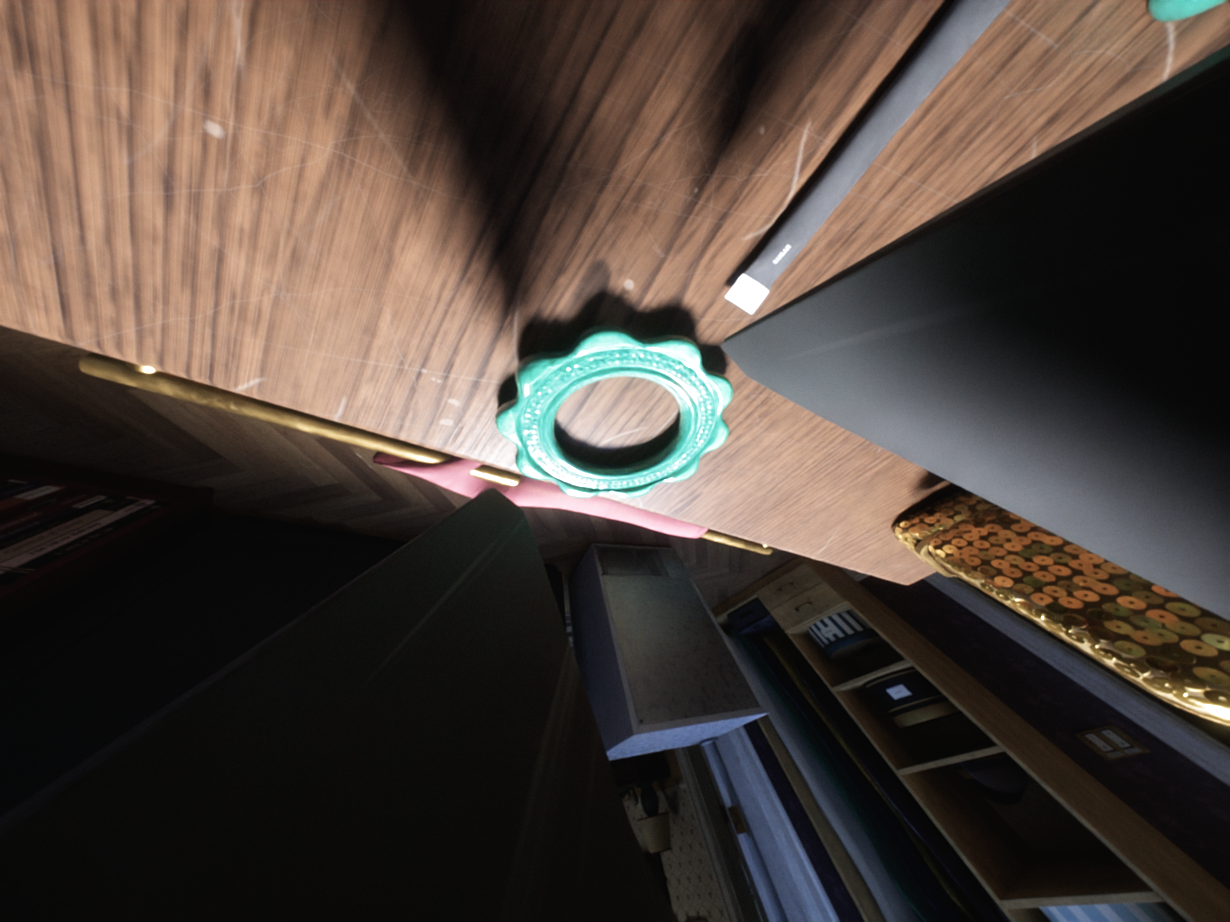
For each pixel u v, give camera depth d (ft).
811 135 0.256
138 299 0.250
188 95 0.193
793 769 5.078
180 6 0.175
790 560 6.651
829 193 0.267
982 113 0.266
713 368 0.379
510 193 0.247
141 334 0.264
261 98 0.199
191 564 2.807
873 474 0.579
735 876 6.242
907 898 3.803
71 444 2.756
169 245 0.234
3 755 1.675
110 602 2.347
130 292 0.246
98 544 2.423
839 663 5.834
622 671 3.127
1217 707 0.321
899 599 6.210
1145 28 0.249
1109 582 0.408
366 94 0.205
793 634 5.982
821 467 0.539
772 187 0.274
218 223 0.231
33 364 2.353
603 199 0.260
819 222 0.281
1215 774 3.412
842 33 0.223
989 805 4.363
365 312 0.282
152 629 2.341
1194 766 3.544
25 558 2.197
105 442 2.793
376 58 0.197
